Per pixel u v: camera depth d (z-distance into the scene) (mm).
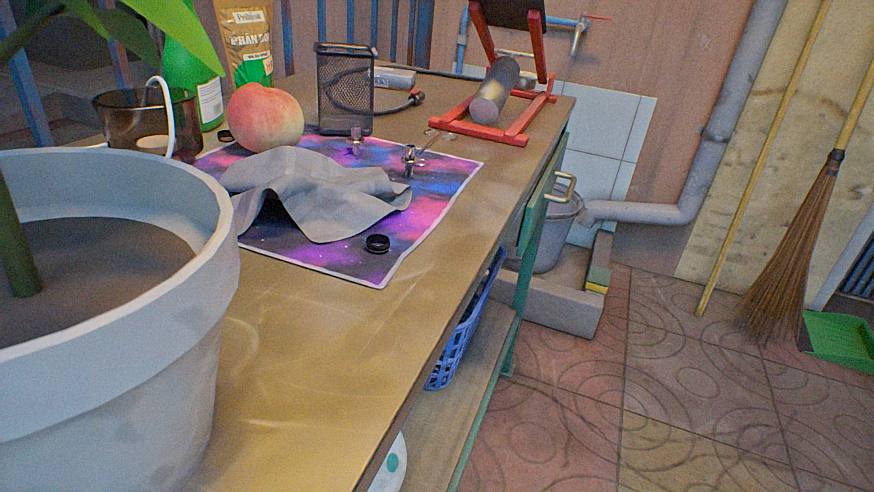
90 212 254
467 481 1072
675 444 1210
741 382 1418
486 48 824
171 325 169
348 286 390
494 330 1172
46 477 169
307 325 348
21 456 157
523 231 695
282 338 334
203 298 182
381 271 409
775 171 1581
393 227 472
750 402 1354
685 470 1150
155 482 214
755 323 1667
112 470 187
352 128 591
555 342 1485
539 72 868
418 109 814
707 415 1299
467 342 1043
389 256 429
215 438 265
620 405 1299
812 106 1468
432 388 987
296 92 828
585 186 1803
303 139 644
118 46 701
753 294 1525
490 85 734
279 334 337
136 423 183
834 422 1322
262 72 724
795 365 1504
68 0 138
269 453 261
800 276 1468
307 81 893
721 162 1623
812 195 1410
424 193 542
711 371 1444
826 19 1366
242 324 342
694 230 1755
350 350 331
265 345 327
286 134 566
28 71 603
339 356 325
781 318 1514
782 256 1472
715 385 1397
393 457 723
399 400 299
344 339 339
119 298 201
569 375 1374
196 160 557
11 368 134
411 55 1665
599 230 1845
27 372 137
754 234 1691
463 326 865
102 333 148
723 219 1704
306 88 854
